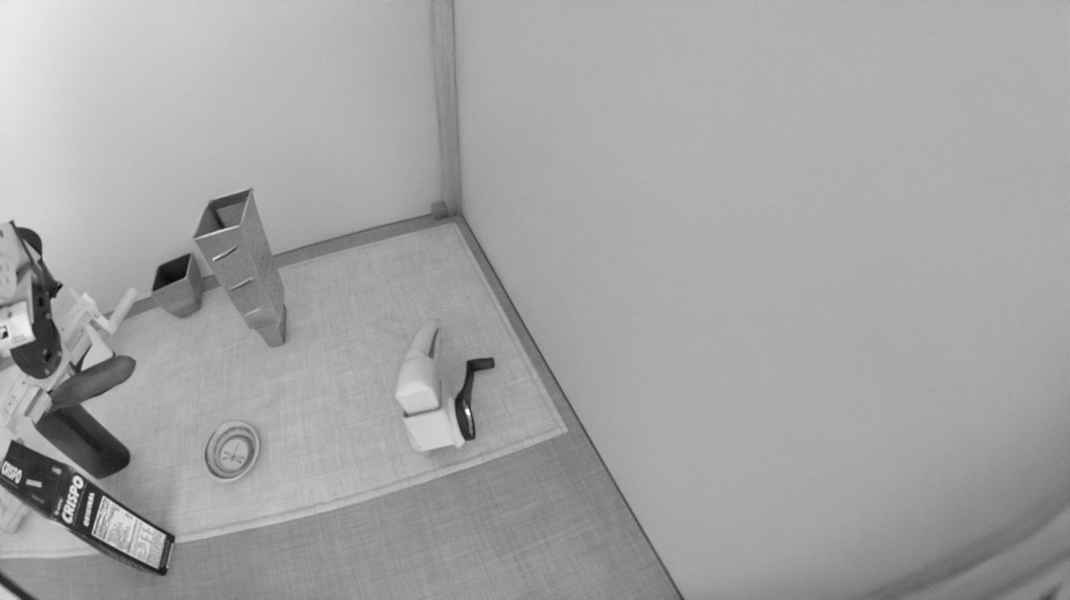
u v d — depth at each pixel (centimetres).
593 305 43.8
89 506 25.2
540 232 51.8
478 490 48.9
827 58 14.0
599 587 40.8
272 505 44.6
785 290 20.8
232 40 48.7
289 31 52.4
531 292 60.9
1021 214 7.8
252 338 63.1
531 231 54.5
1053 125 5.4
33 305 20.5
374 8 56.0
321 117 65.0
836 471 19.1
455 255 79.1
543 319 59.2
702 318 28.3
